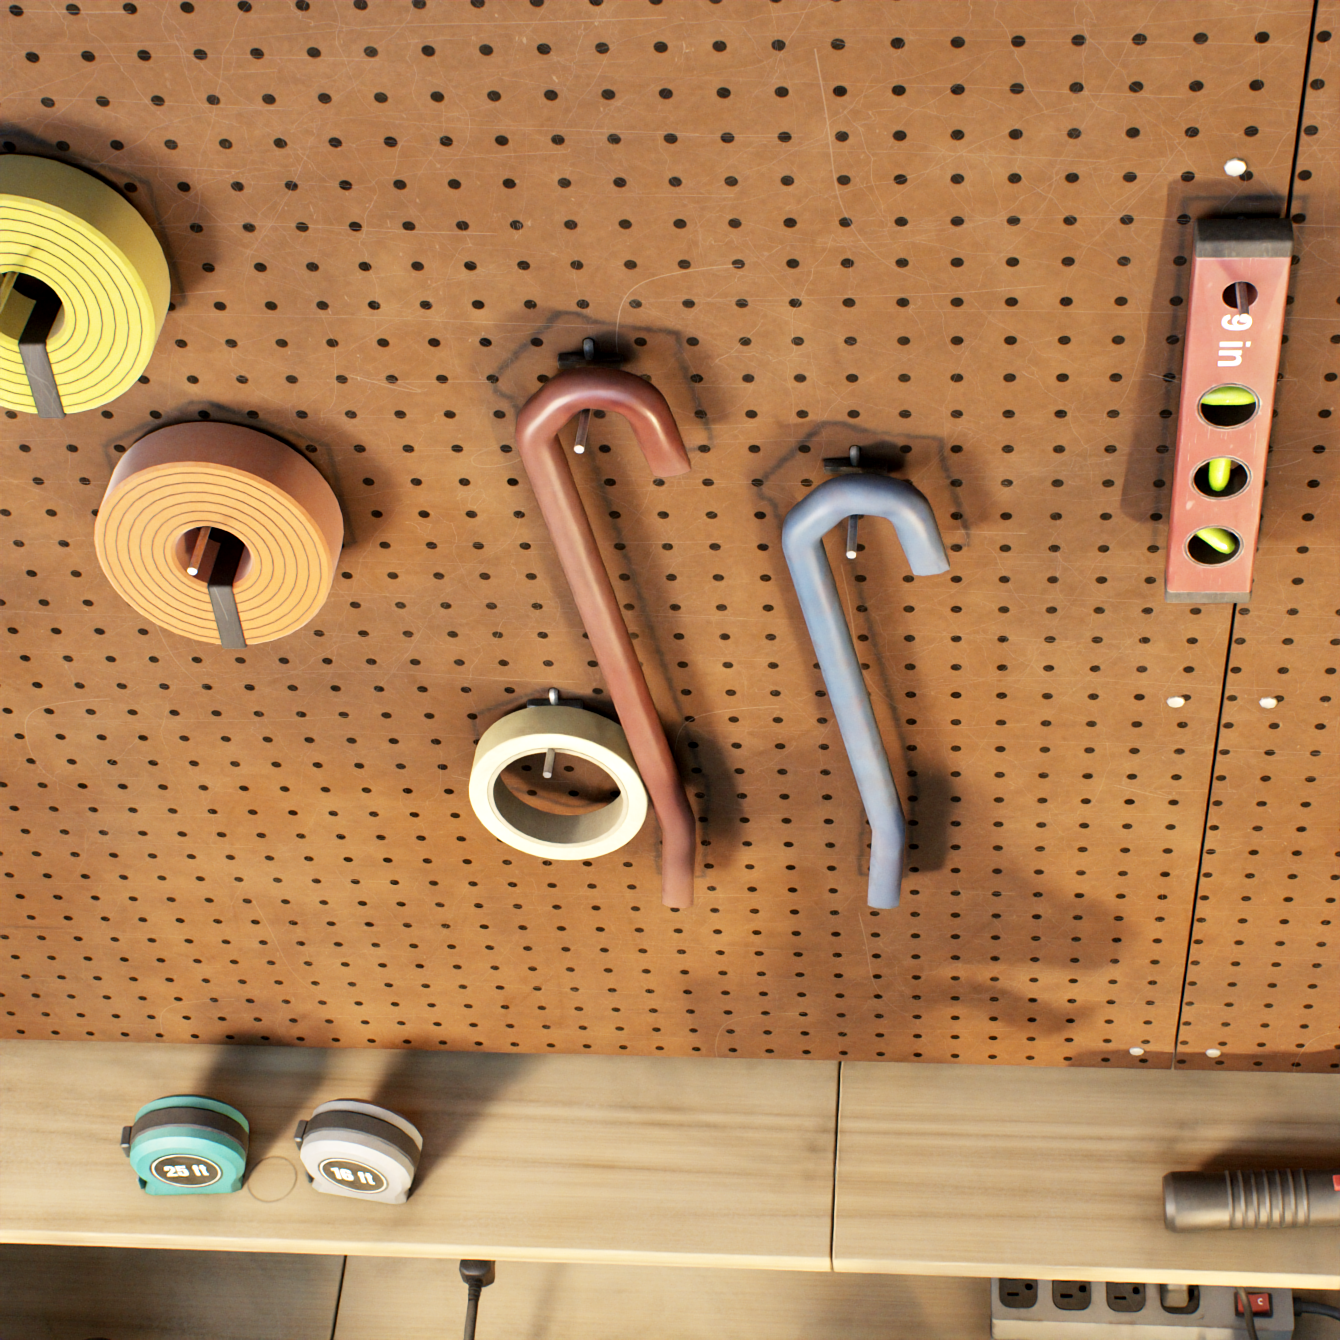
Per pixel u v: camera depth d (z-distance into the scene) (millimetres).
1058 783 1545
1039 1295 1991
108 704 1554
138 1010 1842
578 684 1504
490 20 1133
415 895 1696
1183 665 1449
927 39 1123
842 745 1531
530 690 1512
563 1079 1863
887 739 1523
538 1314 2053
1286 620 1411
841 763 1546
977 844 1602
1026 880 1629
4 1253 2122
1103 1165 1789
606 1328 2041
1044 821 1577
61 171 1207
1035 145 1165
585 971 1755
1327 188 1172
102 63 1168
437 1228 1801
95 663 1523
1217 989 1713
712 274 1241
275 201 1225
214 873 1693
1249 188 1175
